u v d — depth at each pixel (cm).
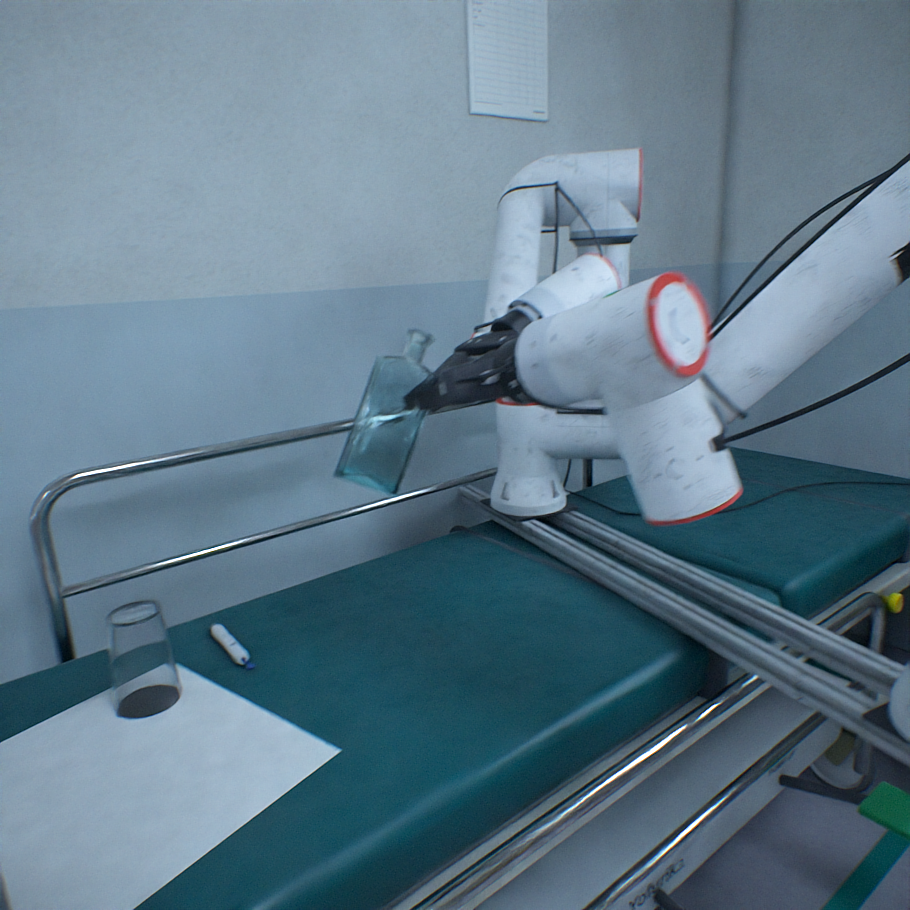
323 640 99.9
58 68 98.1
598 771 85.9
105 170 103.6
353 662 94.0
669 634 97.4
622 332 52.8
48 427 104.9
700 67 181.8
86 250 103.9
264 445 115.0
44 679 93.8
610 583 110.8
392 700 85.4
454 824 71.1
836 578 119.1
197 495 120.5
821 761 153.4
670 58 174.2
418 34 130.8
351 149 126.6
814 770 154.8
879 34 163.1
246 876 62.0
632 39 165.0
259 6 112.7
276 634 102.2
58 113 98.9
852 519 135.3
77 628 112.6
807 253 60.9
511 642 97.1
